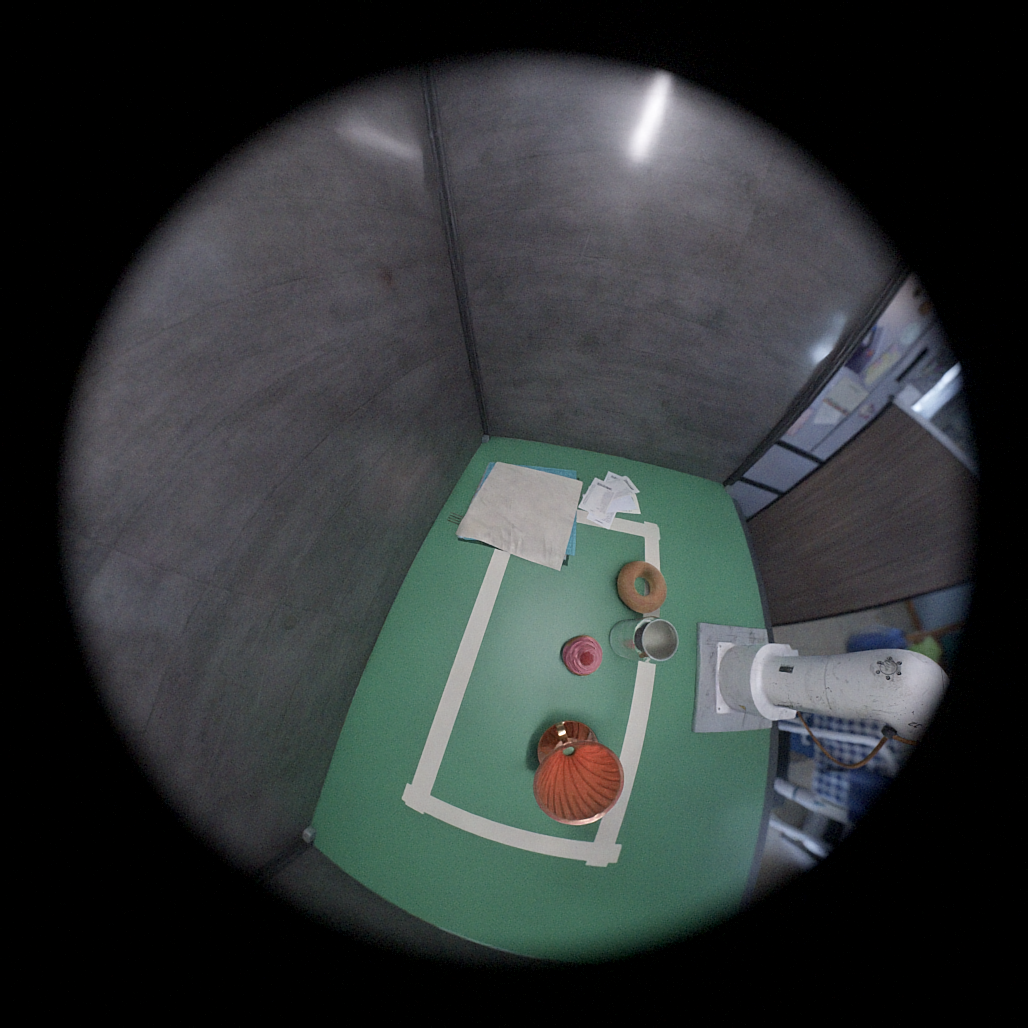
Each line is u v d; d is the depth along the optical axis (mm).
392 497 310
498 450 583
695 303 203
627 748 196
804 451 701
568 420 504
